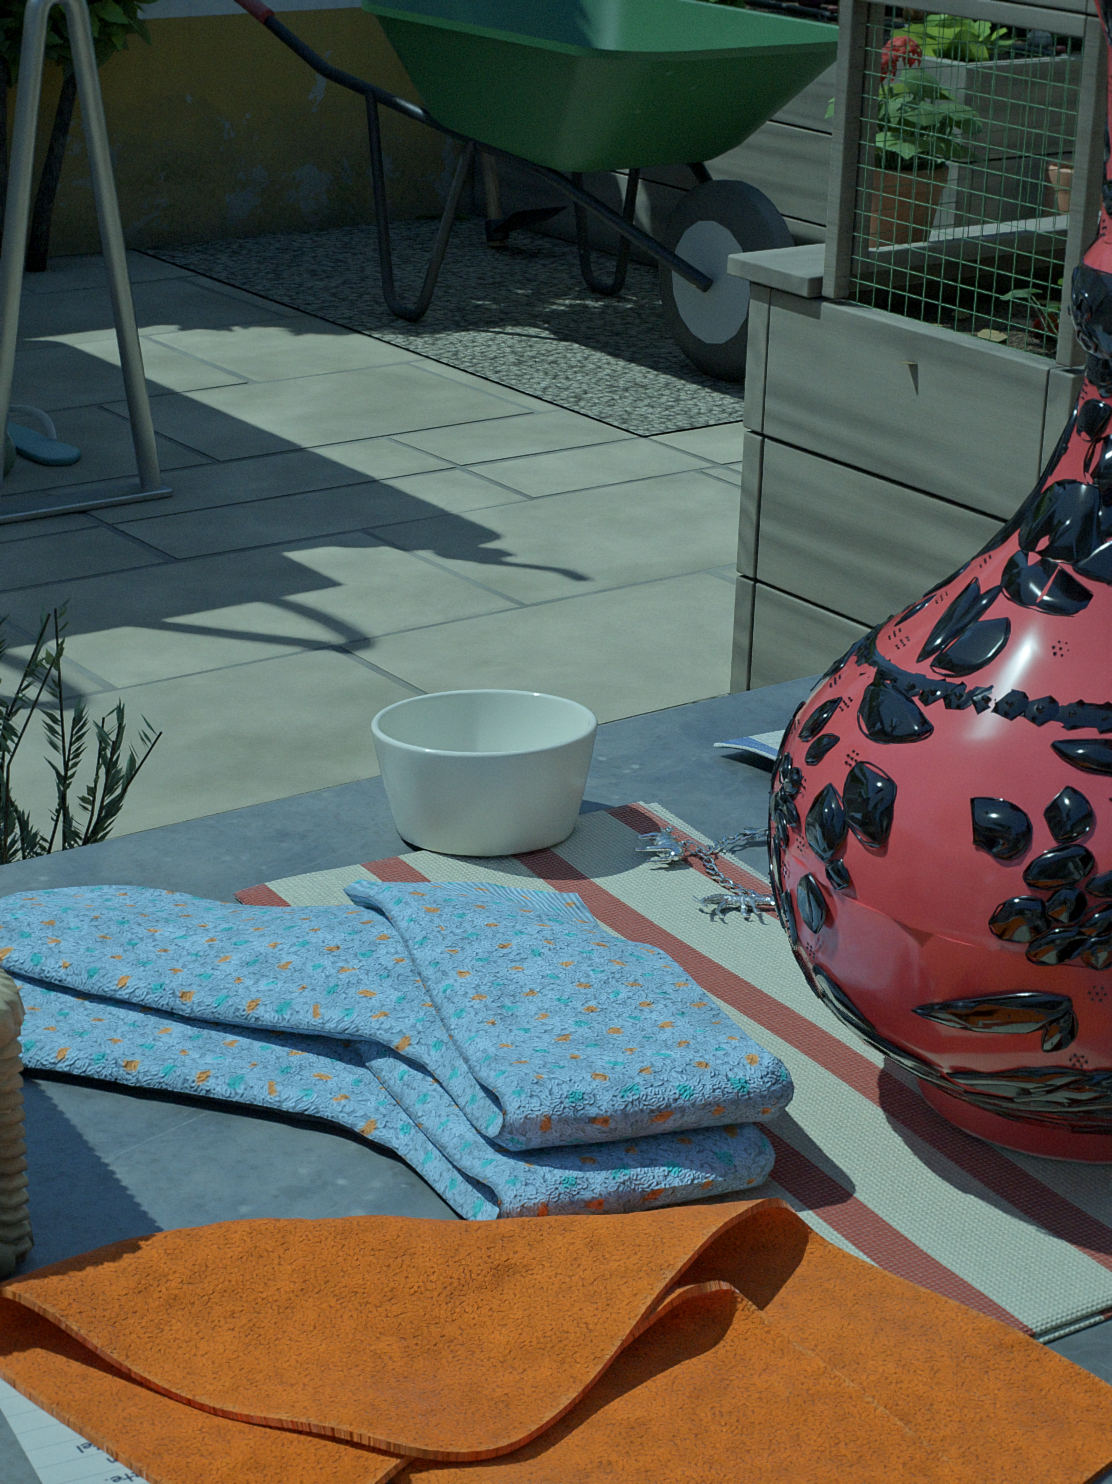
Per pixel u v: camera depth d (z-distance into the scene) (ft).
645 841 2.873
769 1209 2.126
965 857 2.087
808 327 10.158
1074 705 2.100
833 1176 2.254
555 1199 2.121
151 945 2.519
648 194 18.763
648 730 3.191
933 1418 1.939
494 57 15.754
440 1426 1.857
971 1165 2.277
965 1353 2.005
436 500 13.595
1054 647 2.129
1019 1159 2.289
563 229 19.600
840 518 10.231
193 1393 1.922
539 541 13.019
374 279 18.251
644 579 12.547
